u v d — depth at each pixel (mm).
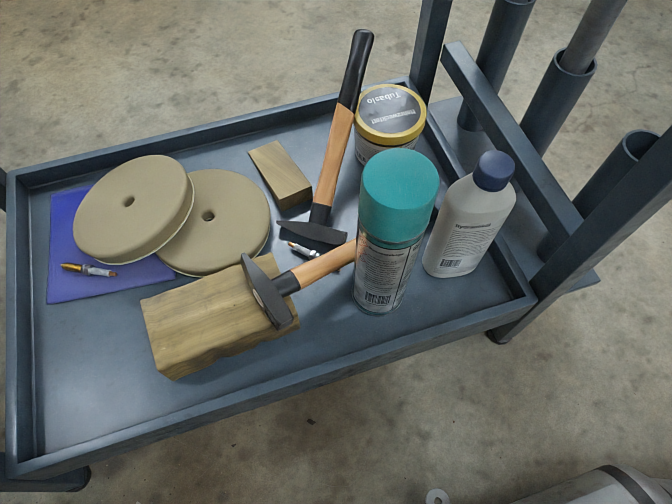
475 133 747
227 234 588
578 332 714
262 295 494
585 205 522
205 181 629
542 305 564
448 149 654
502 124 583
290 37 1038
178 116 926
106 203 590
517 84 967
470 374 684
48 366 540
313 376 505
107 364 541
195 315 512
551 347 703
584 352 699
